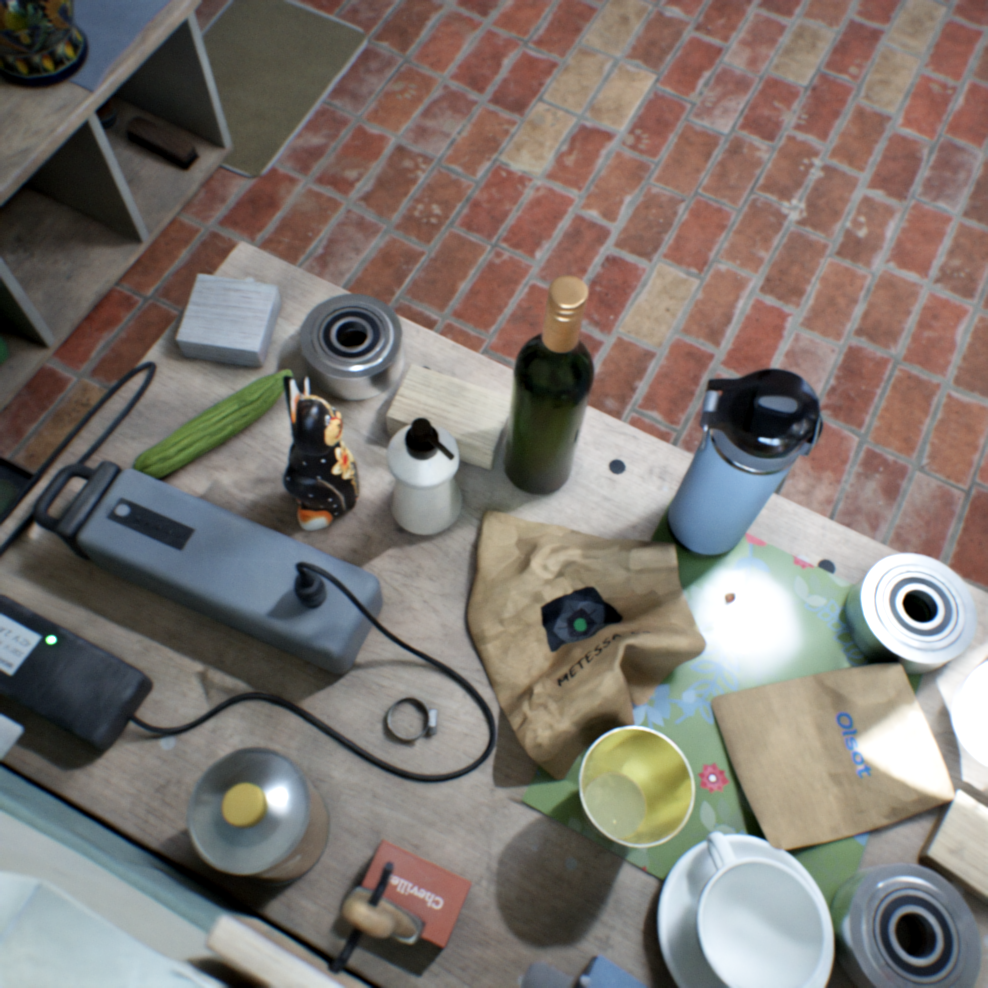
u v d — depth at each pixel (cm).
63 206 218.4
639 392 212.9
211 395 106.6
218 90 242.7
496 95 247.9
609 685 87.5
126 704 88.4
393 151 238.3
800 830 88.5
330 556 91.8
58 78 179.0
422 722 92.7
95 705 87.6
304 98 243.2
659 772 85.0
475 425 101.6
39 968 46.6
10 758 89.6
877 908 83.2
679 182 238.7
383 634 96.2
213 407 102.3
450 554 100.1
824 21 265.0
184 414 105.5
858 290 227.4
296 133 238.3
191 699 92.6
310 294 113.0
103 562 93.1
